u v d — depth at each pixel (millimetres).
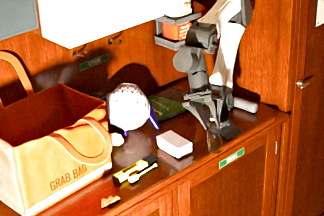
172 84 2199
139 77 2074
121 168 1722
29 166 1479
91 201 1586
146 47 2050
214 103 1608
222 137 1848
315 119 2166
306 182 2284
